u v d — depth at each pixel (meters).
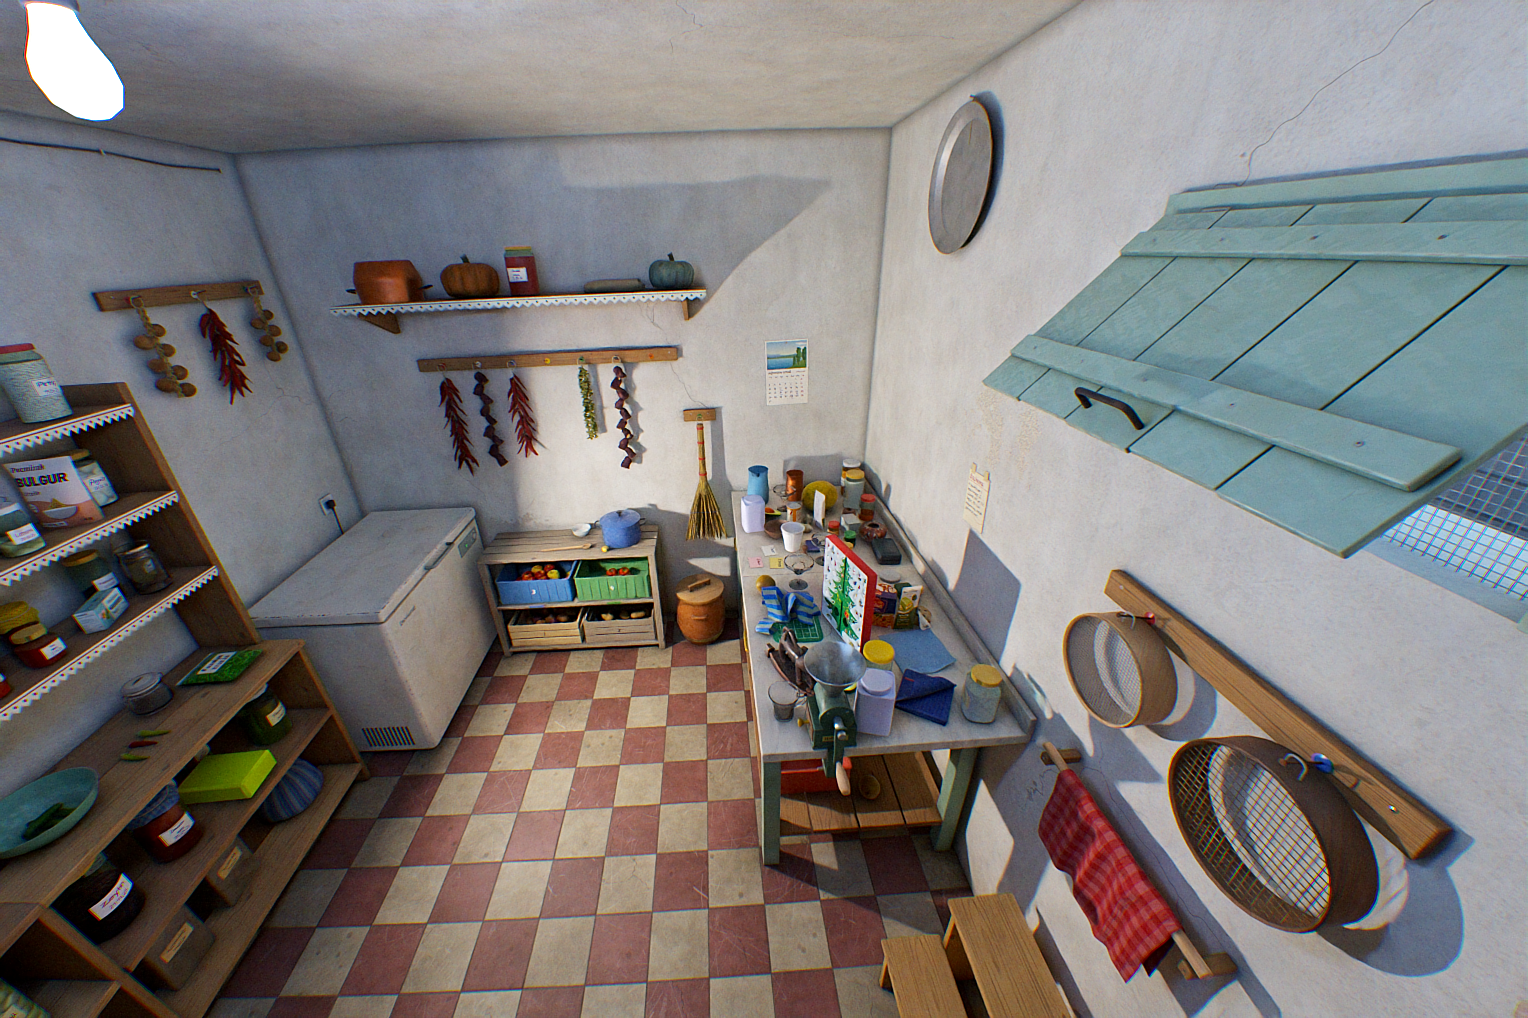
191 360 1.911
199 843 1.540
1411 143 0.569
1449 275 0.474
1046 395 0.821
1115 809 1.097
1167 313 0.730
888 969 1.430
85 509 1.383
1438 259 0.485
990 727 1.419
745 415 2.728
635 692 2.680
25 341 1.404
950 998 1.357
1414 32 0.556
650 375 2.610
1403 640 0.604
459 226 2.273
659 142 2.177
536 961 1.634
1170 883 0.957
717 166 2.228
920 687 1.475
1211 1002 0.870
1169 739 0.954
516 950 1.663
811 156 2.229
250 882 1.744
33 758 1.369
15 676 1.245
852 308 2.518
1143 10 0.920
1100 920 1.025
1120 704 1.075
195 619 1.823
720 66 1.412
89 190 1.574
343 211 2.220
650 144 2.179
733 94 1.670
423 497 2.836
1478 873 0.535
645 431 2.737
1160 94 0.901
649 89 1.587
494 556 2.695
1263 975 0.779
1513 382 0.392
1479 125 0.512
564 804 2.129
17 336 1.386
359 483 2.780
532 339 2.503
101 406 1.453
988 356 1.536
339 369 2.513
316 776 2.045
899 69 1.476
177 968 1.455
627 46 1.250
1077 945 1.231
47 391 1.302
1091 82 1.062
